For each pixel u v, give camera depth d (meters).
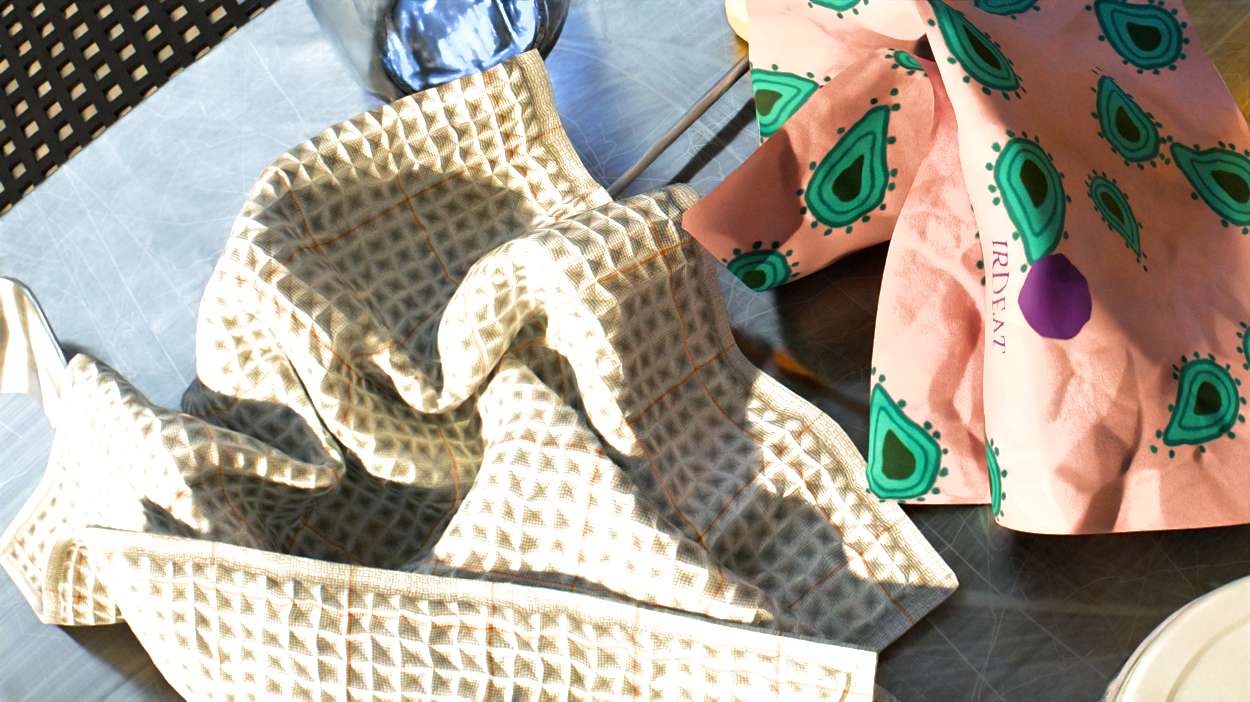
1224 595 0.277
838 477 0.412
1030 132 0.408
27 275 0.432
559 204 0.453
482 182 0.450
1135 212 0.432
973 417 0.421
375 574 0.354
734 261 0.418
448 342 0.401
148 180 0.455
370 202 0.426
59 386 0.403
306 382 0.378
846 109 0.419
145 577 0.331
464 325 0.399
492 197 0.451
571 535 0.374
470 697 0.347
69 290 0.431
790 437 0.413
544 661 0.357
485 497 0.375
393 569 0.390
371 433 0.386
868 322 0.443
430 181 0.441
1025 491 0.380
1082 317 0.391
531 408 0.393
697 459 0.406
